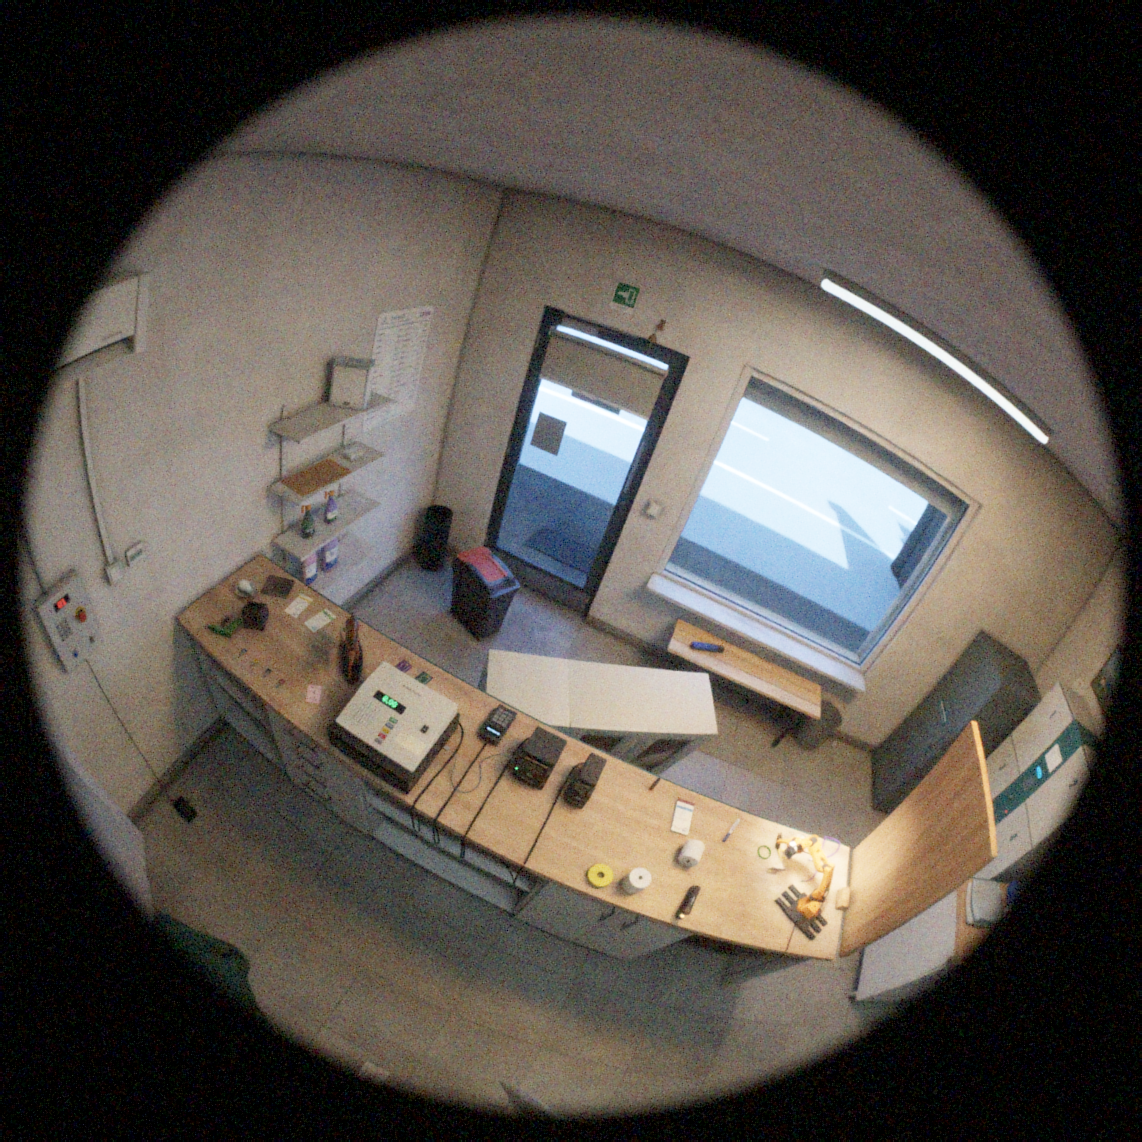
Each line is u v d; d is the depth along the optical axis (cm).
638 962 197.1
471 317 308.2
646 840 168.5
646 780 190.7
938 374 219.3
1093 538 201.2
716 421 289.1
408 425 309.1
